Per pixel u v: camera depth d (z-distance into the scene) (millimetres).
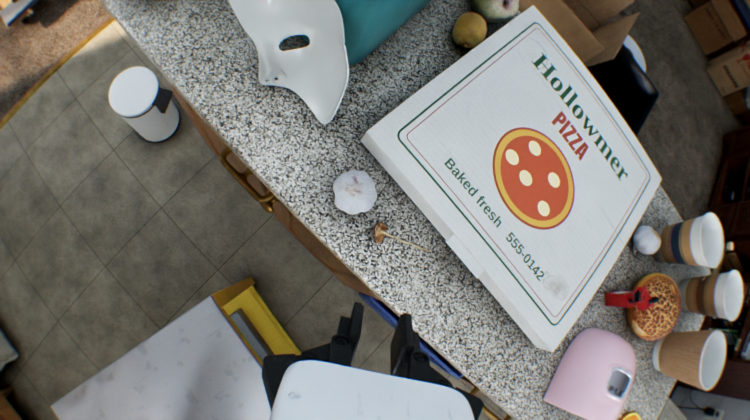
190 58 423
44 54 1162
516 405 450
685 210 1858
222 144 746
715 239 478
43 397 961
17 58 1119
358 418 146
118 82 974
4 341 871
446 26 520
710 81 2225
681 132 1968
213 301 555
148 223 1187
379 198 452
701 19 2140
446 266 458
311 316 1274
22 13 1036
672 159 1894
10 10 1006
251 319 1087
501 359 456
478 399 197
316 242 780
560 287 444
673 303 464
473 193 434
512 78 478
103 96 1206
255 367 553
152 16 419
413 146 425
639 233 519
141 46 414
